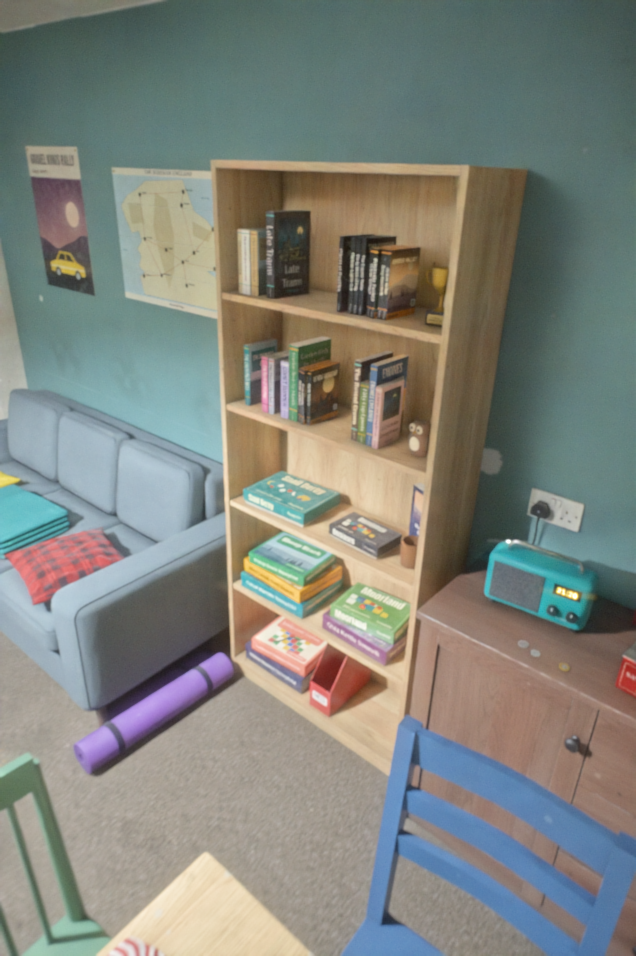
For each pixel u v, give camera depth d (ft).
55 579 7.235
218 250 6.036
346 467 7.080
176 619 7.603
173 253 7.970
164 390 9.050
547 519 5.756
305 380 6.039
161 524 8.221
